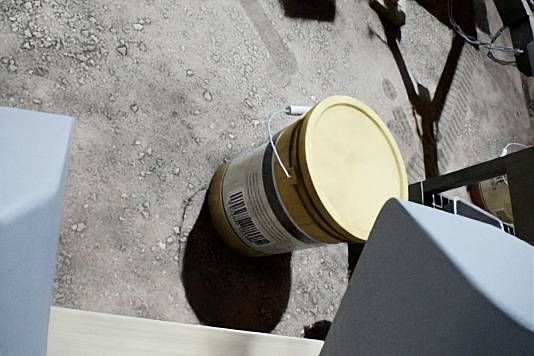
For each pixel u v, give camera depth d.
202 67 1.345
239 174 1.137
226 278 1.201
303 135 0.967
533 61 1.666
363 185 1.043
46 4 1.102
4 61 1.005
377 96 1.860
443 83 2.238
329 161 0.995
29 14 1.069
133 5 1.256
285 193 1.009
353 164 1.042
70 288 0.965
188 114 1.269
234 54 1.438
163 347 0.207
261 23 1.552
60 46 1.096
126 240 1.066
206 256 1.183
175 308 1.094
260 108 1.443
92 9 1.176
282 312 1.281
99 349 0.190
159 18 1.298
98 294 0.996
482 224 0.052
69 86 1.084
